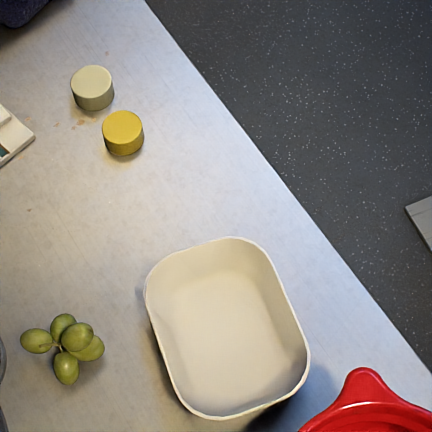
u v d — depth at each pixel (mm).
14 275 600
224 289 586
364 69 1792
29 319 583
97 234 613
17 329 580
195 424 545
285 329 556
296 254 599
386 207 1634
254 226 611
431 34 1830
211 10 1884
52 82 679
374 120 1730
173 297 580
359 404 458
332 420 463
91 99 650
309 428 452
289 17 1867
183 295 584
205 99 666
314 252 600
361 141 1707
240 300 582
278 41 1836
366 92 1764
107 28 704
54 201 627
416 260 1579
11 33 705
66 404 554
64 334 541
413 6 1869
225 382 555
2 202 628
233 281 588
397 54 1808
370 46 1821
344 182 1664
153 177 634
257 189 626
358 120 1731
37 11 704
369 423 510
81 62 688
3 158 639
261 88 1778
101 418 549
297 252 600
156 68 682
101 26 705
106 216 619
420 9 1864
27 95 674
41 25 708
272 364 559
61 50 694
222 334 571
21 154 648
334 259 596
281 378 550
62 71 684
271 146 1709
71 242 610
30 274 600
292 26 1854
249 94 1772
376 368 558
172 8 1891
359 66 1796
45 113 665
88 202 626
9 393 559
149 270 598
